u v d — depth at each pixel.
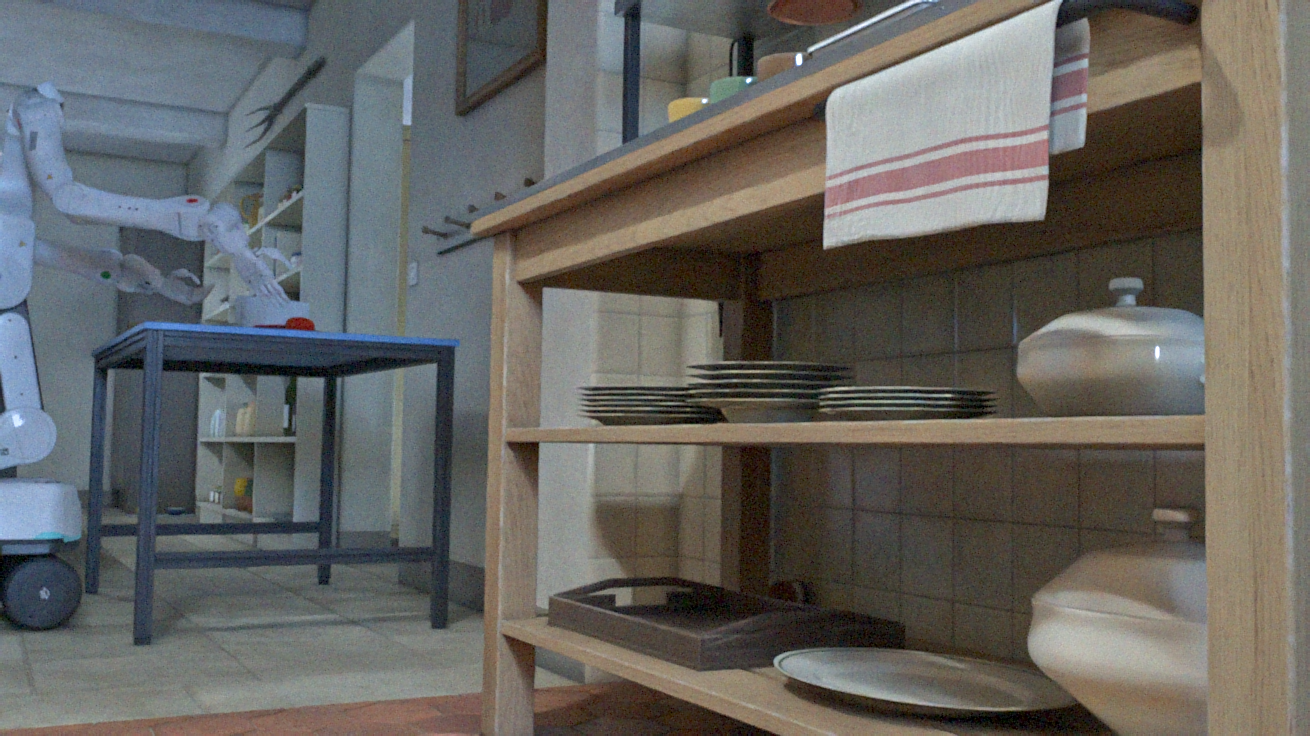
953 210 1.061
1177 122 1.424
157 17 5.997
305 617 3.638
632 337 2.764
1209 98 0.940
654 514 2.769
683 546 2.771
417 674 2.759
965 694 1.500
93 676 2.666
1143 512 1.688
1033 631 1.226
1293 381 0.876
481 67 4.010
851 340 2.270
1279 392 0.879
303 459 5.322
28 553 3.256
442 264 4.305
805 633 1.994
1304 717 0.865
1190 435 0.948
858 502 2.231
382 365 3.951
